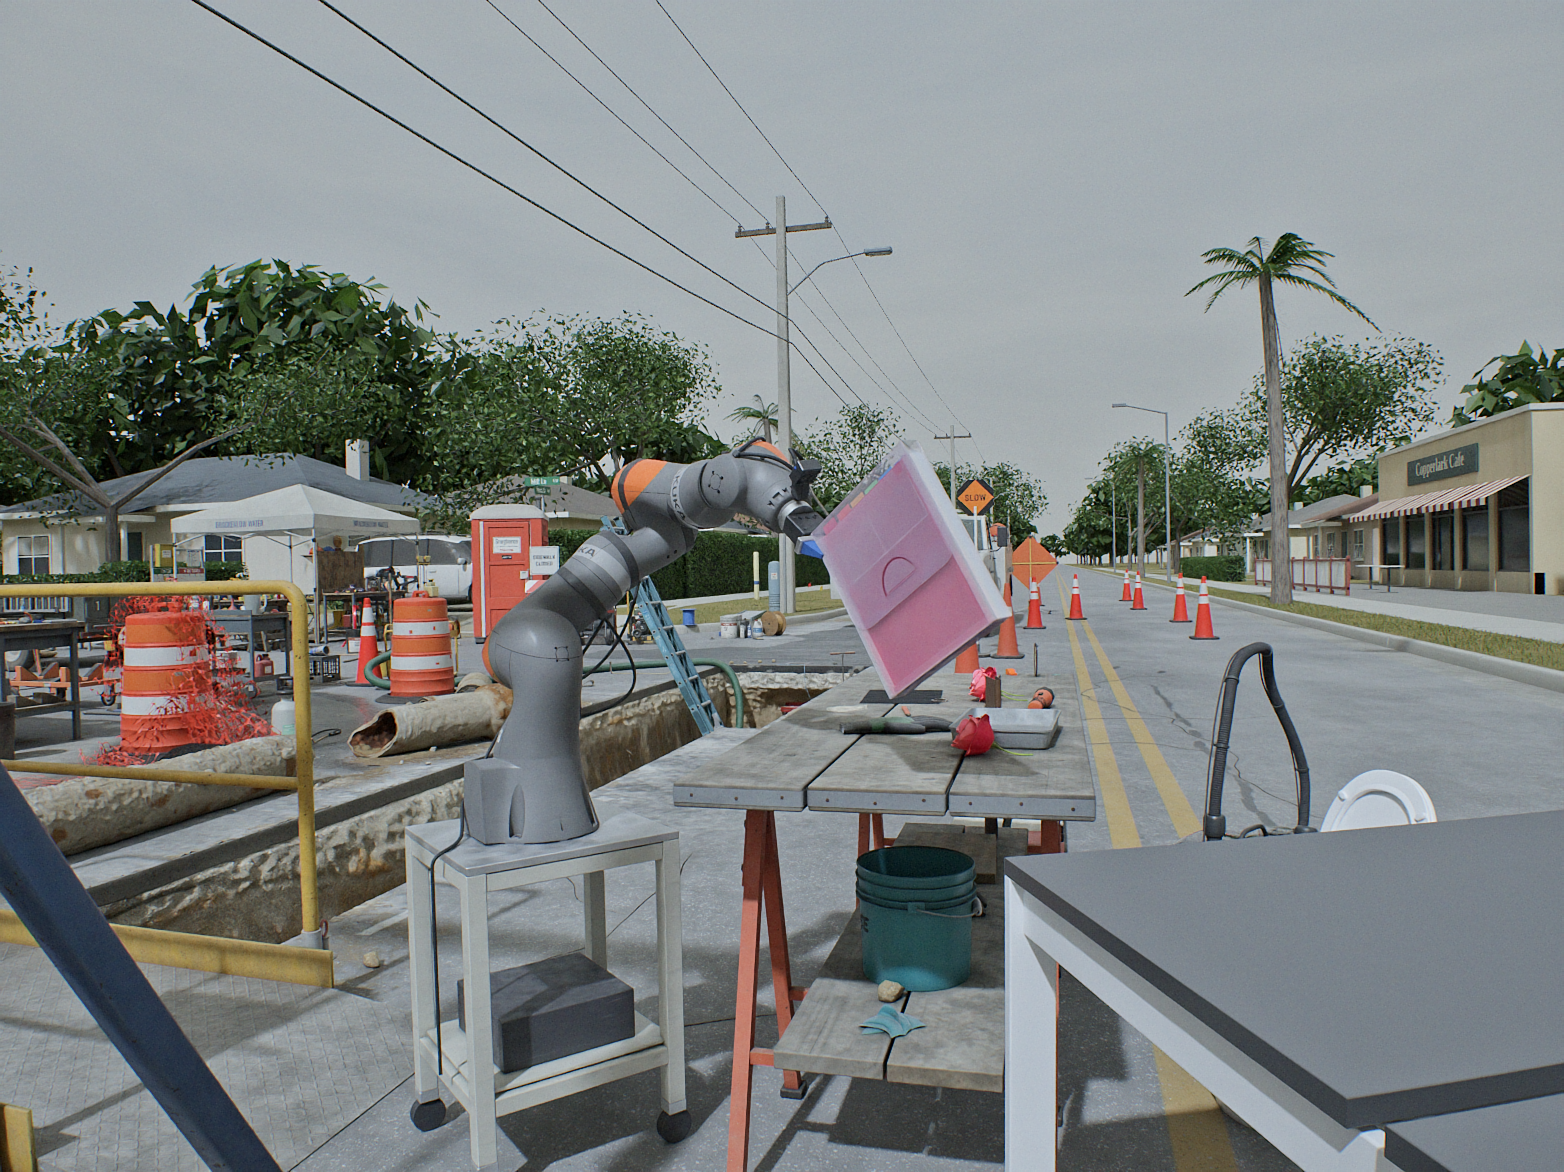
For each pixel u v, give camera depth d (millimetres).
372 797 5497
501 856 1901
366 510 19483
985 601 1530
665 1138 2064
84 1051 2334
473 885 1832
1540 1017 883
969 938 2135
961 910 2097
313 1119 2143
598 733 9068
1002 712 2310
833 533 1773
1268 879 1316
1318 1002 941
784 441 22950
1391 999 939
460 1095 1905
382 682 10345
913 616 1647
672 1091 2067
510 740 2023
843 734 2252
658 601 11445
